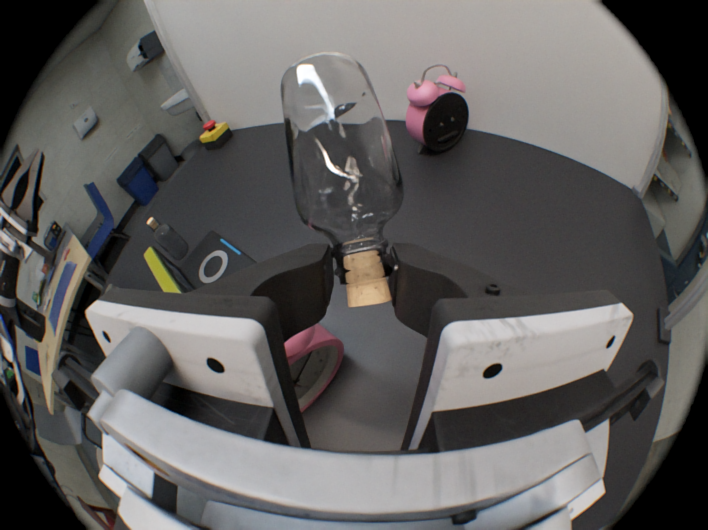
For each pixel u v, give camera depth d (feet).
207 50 1.365
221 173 1.796
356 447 0.744
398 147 1.475
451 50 1.021
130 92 4.709
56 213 3.646
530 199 1.093
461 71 1.124
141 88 4.581
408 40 1.066
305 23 1.104
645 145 0.567
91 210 5.150
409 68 1.251
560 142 1.151
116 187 5.942
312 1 0.925
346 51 1.266
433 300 0.242
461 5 0.698
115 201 6.067
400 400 0.803
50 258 0.346
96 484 1.726
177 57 1.408
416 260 0.263
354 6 0.925
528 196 1.105
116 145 5.321
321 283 0.281
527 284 0.894
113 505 1.559
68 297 1.632
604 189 1.009
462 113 1.210
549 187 1.106
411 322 0.272
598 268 0.817
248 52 1.386
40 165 0.242
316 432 0.796
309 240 1.232
